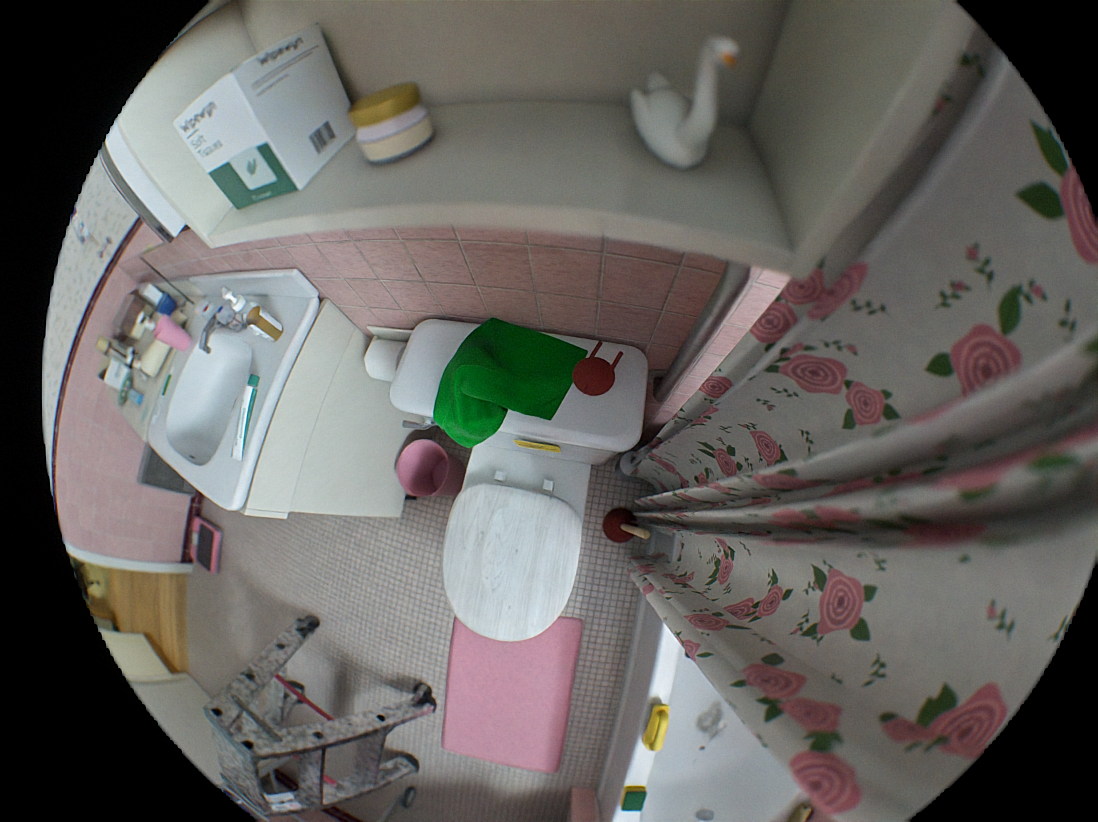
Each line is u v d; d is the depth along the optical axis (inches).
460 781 28.02
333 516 45.06
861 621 7.44
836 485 9.84
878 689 4.56
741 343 13.81
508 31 6.56
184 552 35.11
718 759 28.34
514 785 28.51
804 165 5.31
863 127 3.24
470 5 5.58
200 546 37.08
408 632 38.77
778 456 16.52
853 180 3.90
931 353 6.74
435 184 6.72
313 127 6.67
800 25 4.02
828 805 1.98
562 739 32.66
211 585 36.01
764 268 6.57
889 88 2.35
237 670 29.45
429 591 41.64
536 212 6.39
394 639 38.07
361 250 18.05
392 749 29.35
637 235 6.57
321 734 17.14
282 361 20.51
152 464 29.67
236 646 31.87
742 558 18.09
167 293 22.18
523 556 29.73
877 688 4.62
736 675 9.12
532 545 30.18
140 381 19.64
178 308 23.90
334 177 7.35
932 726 2.09
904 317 6.99
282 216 6.77
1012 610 2.26
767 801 18.55
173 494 34.86
